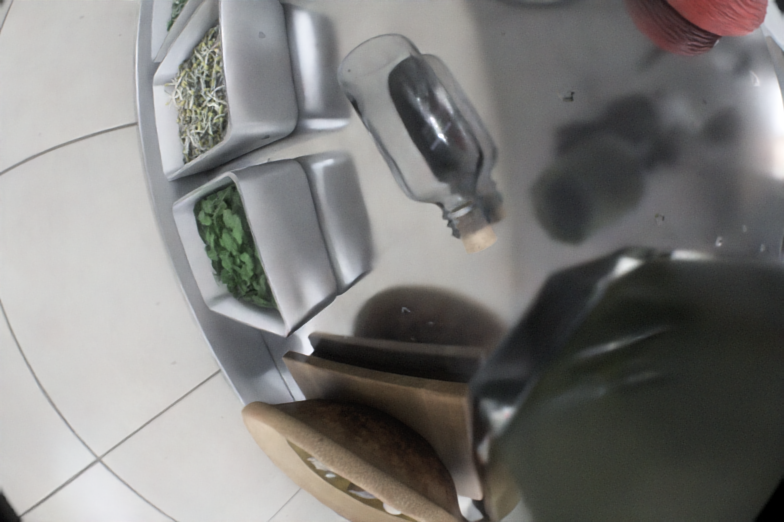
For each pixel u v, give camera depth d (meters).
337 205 0.181
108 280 0.180
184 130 0.193
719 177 0.062
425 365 0.196
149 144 0.196
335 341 0.240
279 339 0.298
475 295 0.155
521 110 0.108
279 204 0.162
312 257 0.185
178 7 0.138
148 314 0.218
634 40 0.065
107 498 0.099
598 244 0.110
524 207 0.124
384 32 0.122
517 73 0.102
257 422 0.202
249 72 0.129
